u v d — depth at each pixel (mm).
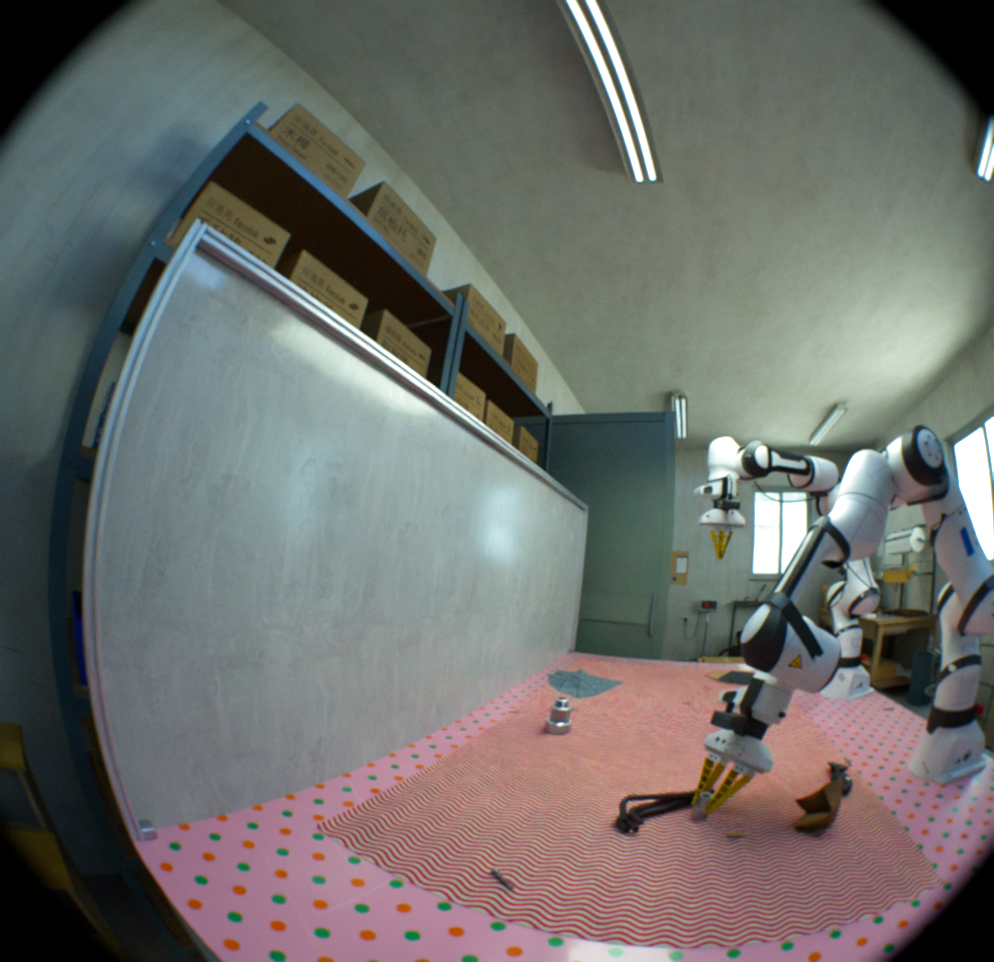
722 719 461
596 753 720
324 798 430
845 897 116
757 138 995
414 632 732
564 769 645
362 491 610
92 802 207
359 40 746
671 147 1229
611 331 2928
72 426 321
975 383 1406
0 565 300
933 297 1244
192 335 327
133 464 276
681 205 1573
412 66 929
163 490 311
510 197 1740
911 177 642
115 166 400
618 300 2526
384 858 325
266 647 428
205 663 340
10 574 328
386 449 661
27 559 385
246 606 408
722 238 1713
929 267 1063
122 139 368
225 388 379
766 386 3231
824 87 536
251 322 400
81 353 515
